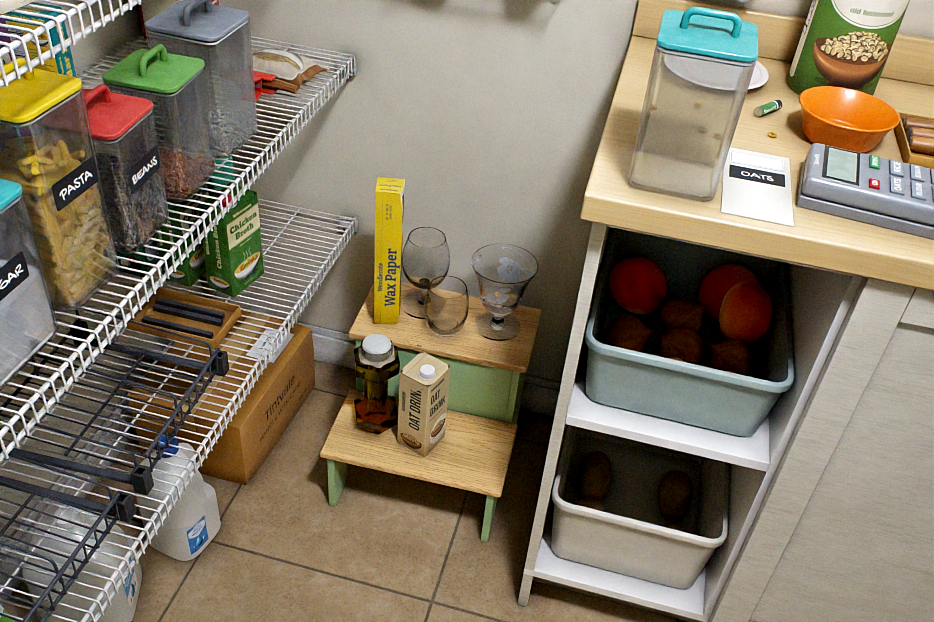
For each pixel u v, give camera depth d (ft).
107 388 5.846
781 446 4.112
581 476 5.567
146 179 3.514
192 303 5.171
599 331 4.788
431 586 5.475
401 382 5.310
